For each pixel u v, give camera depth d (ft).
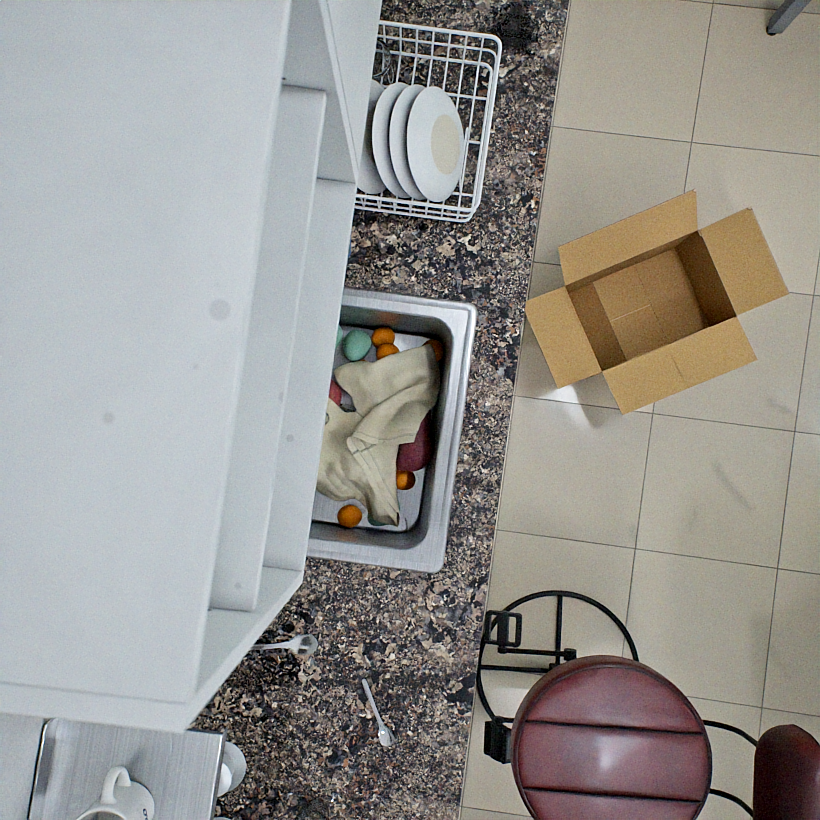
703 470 8.454
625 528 8.441
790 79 8.540
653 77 8.542
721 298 7.944
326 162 3.546
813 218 8.509
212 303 1.844
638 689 6.039
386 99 5.097
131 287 1.845
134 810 3.683
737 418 8.465
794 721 8.397
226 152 1.851
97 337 1.842
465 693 5.604
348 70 3.022
